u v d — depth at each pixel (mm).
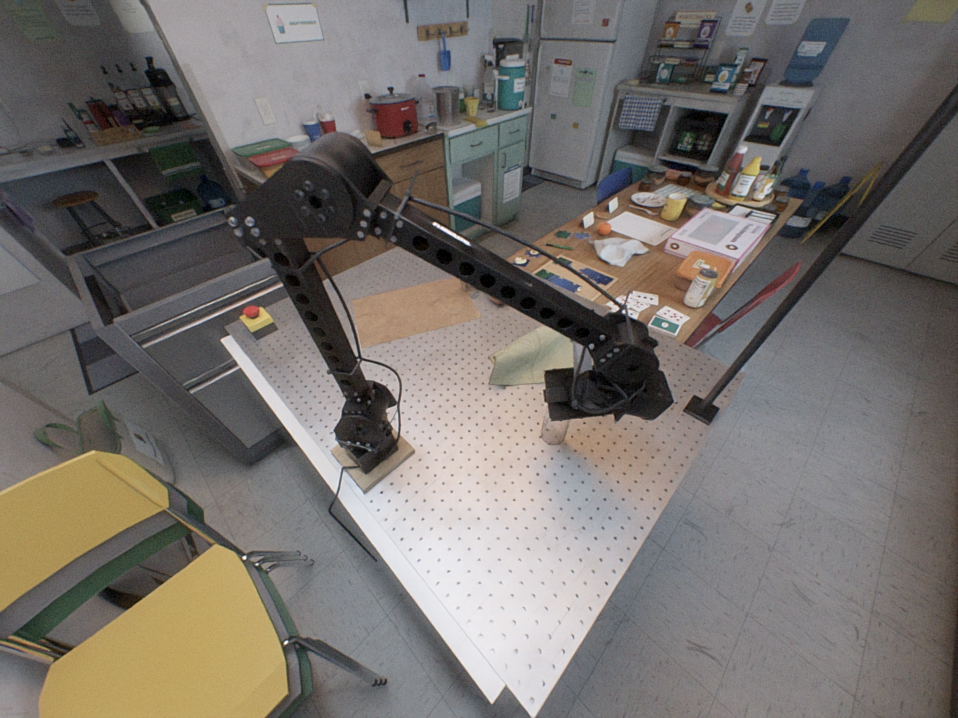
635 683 1094
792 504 1450
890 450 1601
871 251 2583
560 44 3120
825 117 2753
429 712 1064
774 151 2753
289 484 1581
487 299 1118
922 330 2130
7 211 2135
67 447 1399
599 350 425
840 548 1333
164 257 1442
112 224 3158
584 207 3475
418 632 1199
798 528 1386
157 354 1086
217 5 1559
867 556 1312
